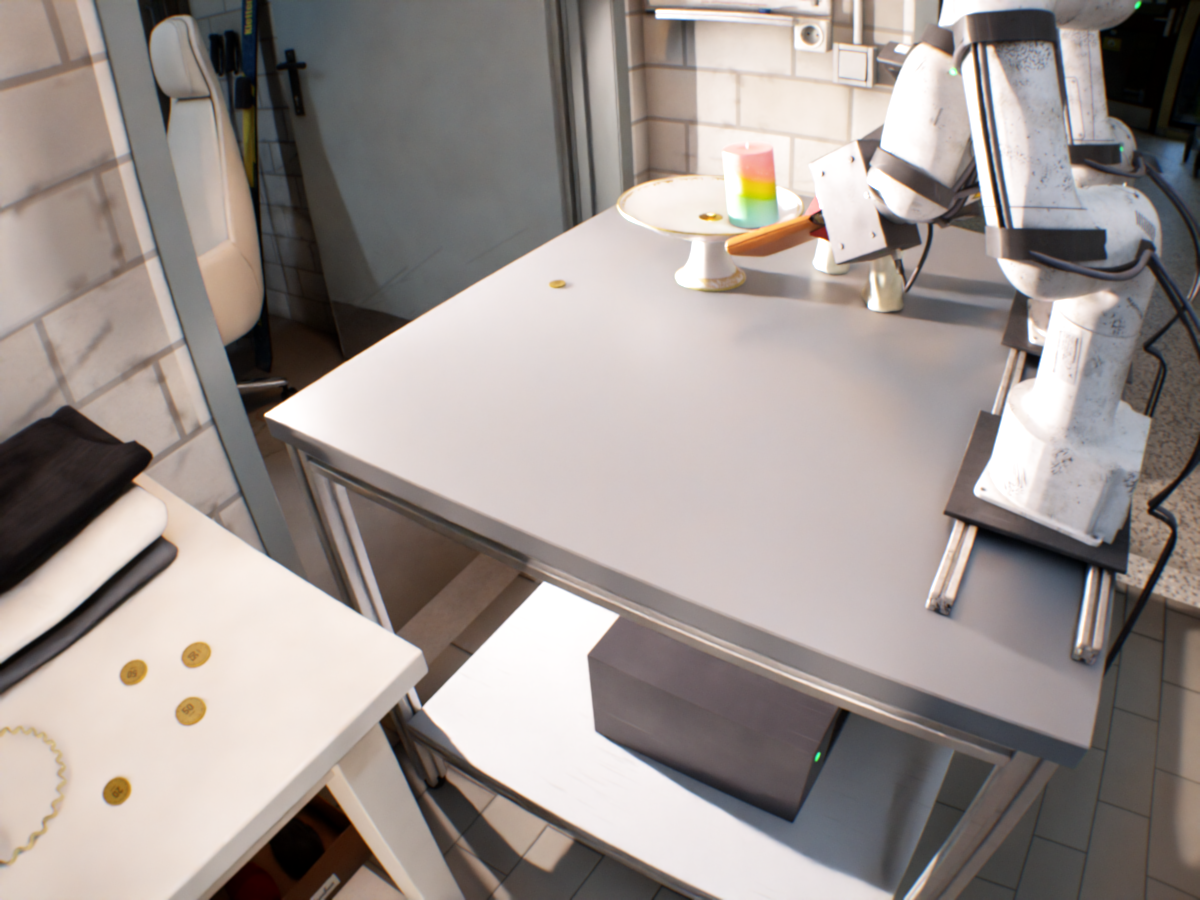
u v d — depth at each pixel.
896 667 0.528
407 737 1.243
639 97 1.635
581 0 1.468
